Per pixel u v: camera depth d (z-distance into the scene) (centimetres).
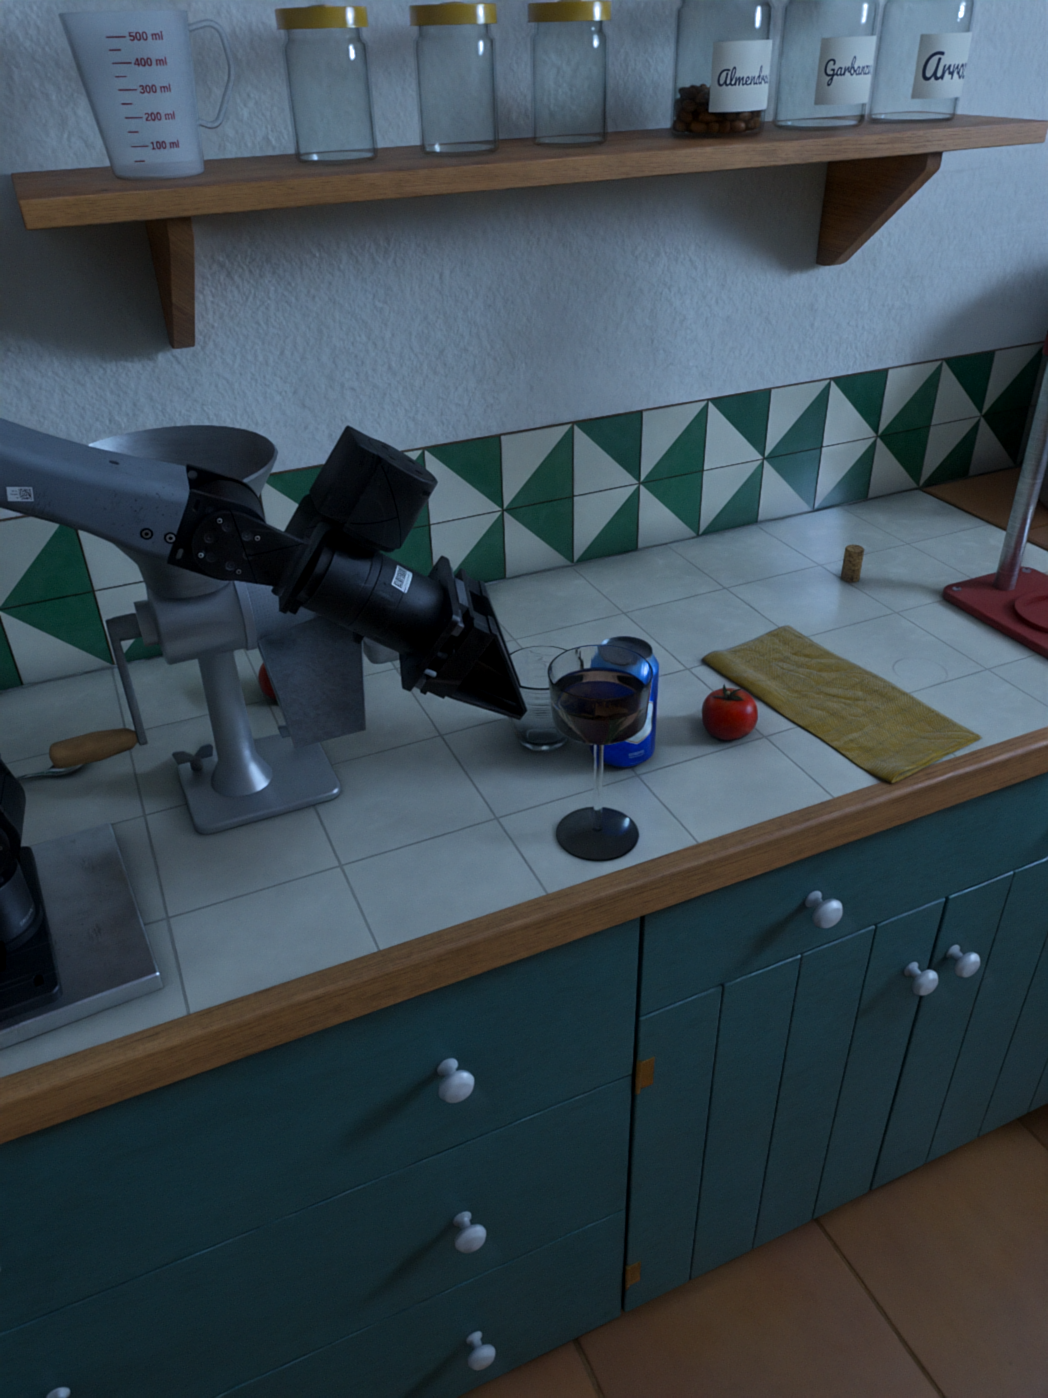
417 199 111.9
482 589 82.6
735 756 104.8
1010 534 127.2
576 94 113.4
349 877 91.2
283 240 108.5
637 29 112.7
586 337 127.9
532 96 111.6
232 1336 102.4
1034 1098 156.8
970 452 163.7
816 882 105.6
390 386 120.8
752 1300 145.4
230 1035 78.5
